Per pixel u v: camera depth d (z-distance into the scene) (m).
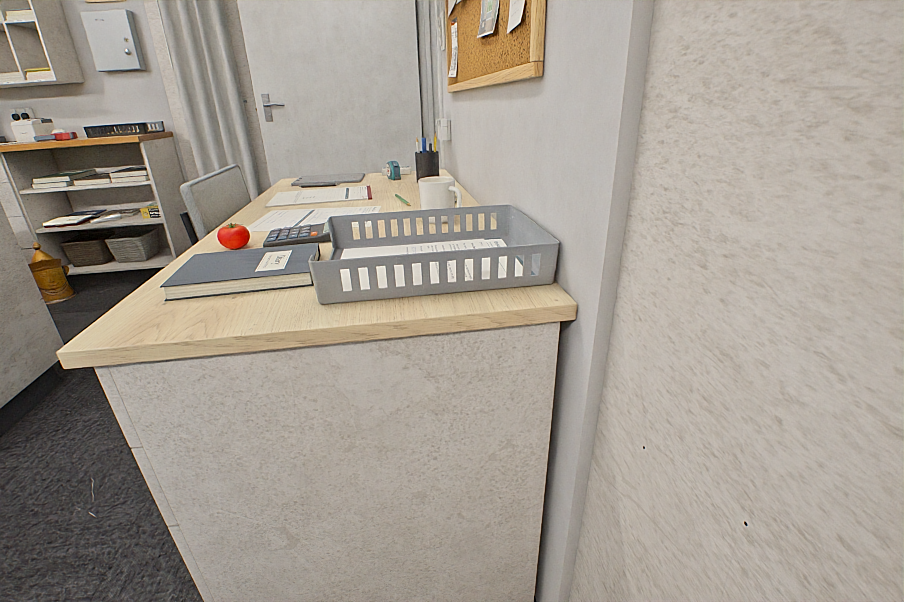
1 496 1.193
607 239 0.477
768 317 0.296
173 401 0.551
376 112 2.512
